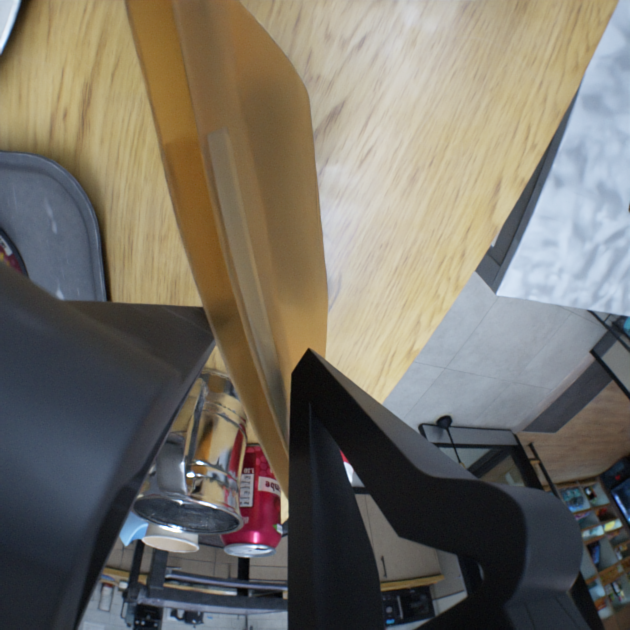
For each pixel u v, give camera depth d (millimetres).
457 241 221
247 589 1136
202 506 261
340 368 292
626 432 2928
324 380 77
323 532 57
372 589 53
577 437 2677
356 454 56
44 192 167
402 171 189
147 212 191
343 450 60
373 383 309
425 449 55
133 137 161
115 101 146
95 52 126
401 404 1910
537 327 1614
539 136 174
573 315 1585
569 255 342
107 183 175
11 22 93
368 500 2484
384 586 1893
